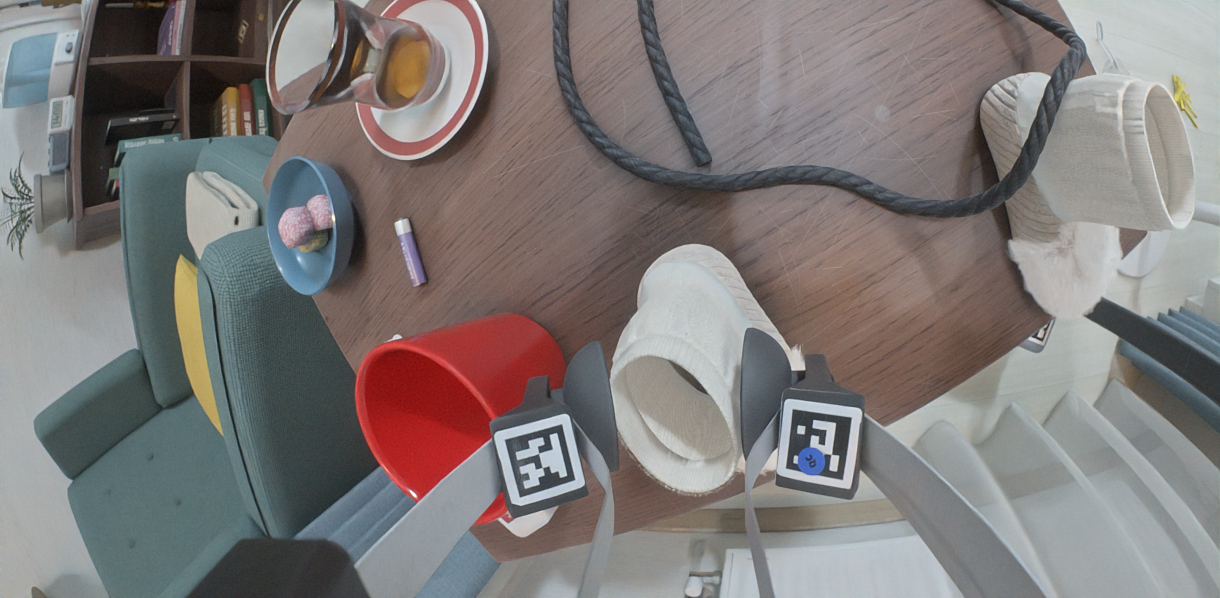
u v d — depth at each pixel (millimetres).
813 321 203
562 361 241
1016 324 167
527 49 206
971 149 156
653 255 218
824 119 176
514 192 231
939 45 146
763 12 169
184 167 563
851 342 200
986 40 136
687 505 254
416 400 224
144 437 575
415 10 204
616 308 232
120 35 465
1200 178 309
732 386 123
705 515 916
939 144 161
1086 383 581
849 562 588
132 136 545
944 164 163
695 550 828
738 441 115
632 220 216
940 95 154
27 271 302
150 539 421
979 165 156
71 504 309
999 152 138
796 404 89
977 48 139
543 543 304
